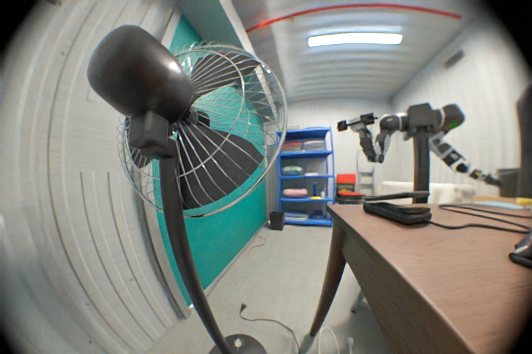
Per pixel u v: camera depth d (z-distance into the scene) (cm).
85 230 17.2
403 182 111.8
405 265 6.1
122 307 21.5
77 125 13.2
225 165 19.1
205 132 18.8
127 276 27.3
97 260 19.0
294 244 137.5
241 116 120.3
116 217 27.2
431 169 84.6
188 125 17.4
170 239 14.5
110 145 24.4
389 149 155.5
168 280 41.2
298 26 63.0
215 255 80.3
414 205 22.4
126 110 7.0
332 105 182.9
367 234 13.3
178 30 31.0
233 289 72.9
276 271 92.6
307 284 73.8
